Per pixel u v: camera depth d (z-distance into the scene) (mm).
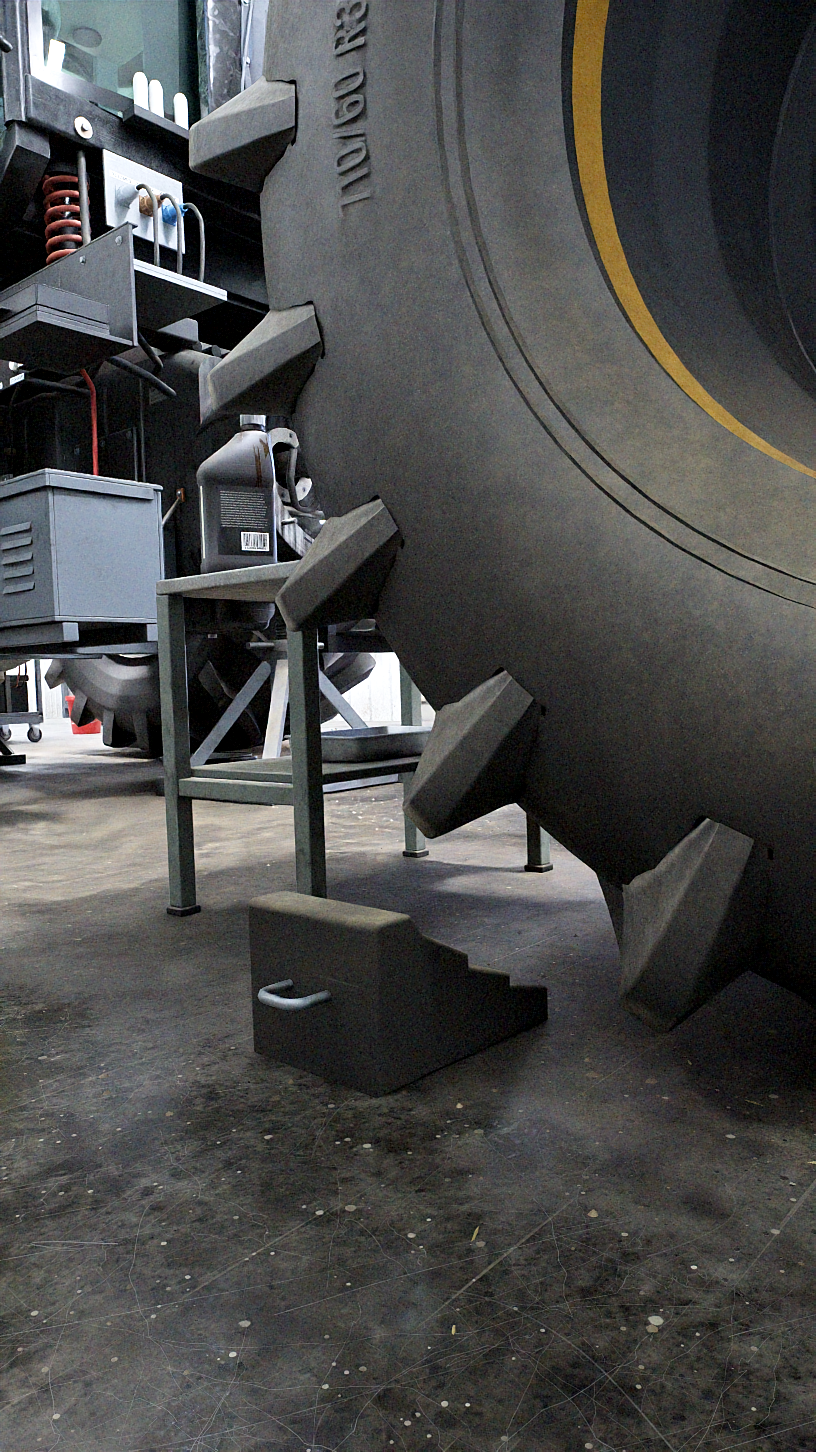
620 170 914
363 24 867
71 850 2111
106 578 2372
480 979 904
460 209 844
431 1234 613
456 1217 632
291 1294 558
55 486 2257
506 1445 444
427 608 879
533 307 828
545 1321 528
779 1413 457
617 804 769
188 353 3000
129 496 2405
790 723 659
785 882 679
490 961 1193
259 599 1596
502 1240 604
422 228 853
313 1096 823
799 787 656
